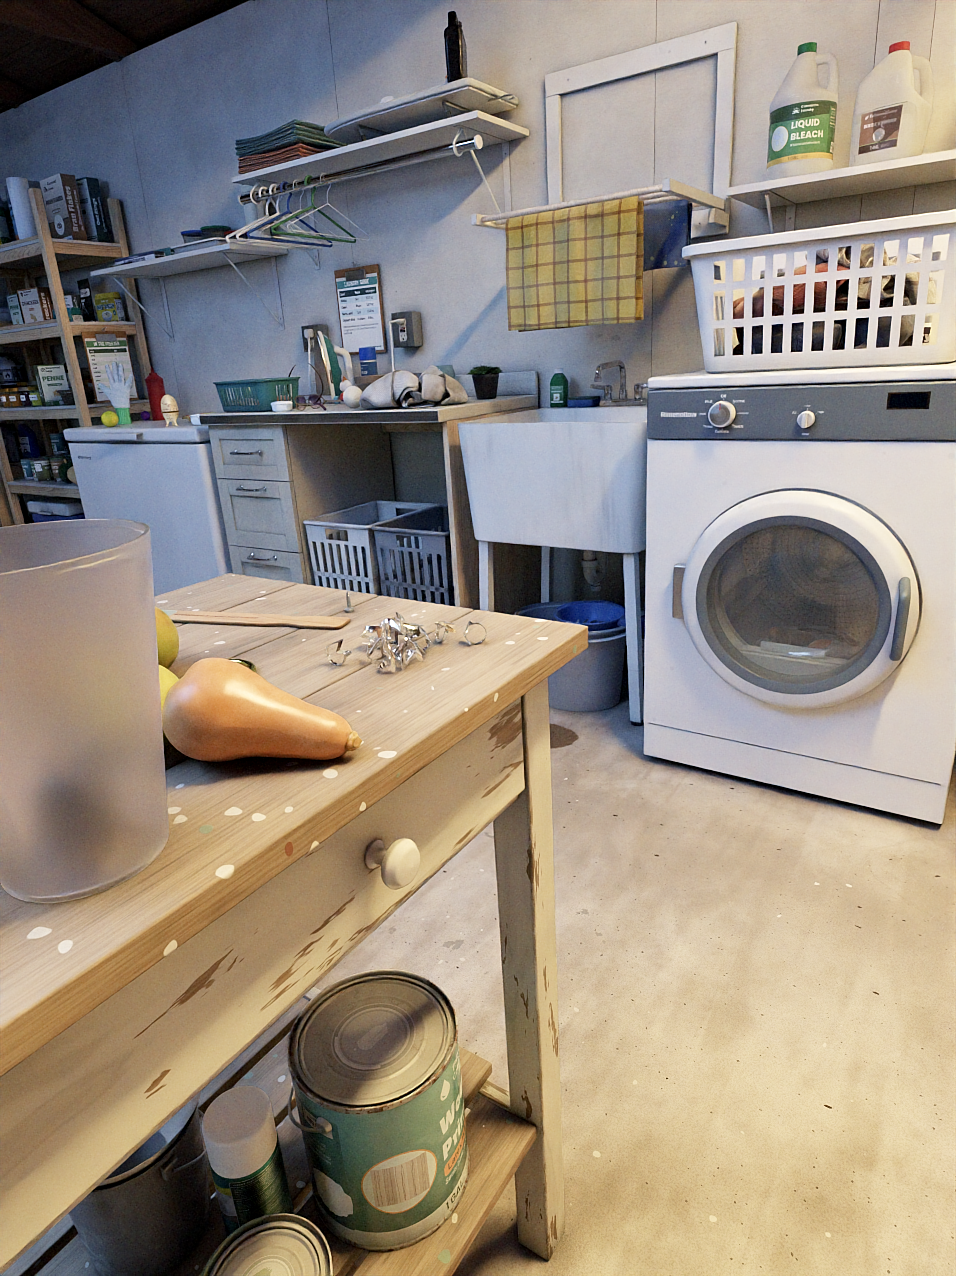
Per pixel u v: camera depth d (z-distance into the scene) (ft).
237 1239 2.146
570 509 6.973
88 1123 1.241
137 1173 2.263
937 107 6.246
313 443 9.256
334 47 9.066
